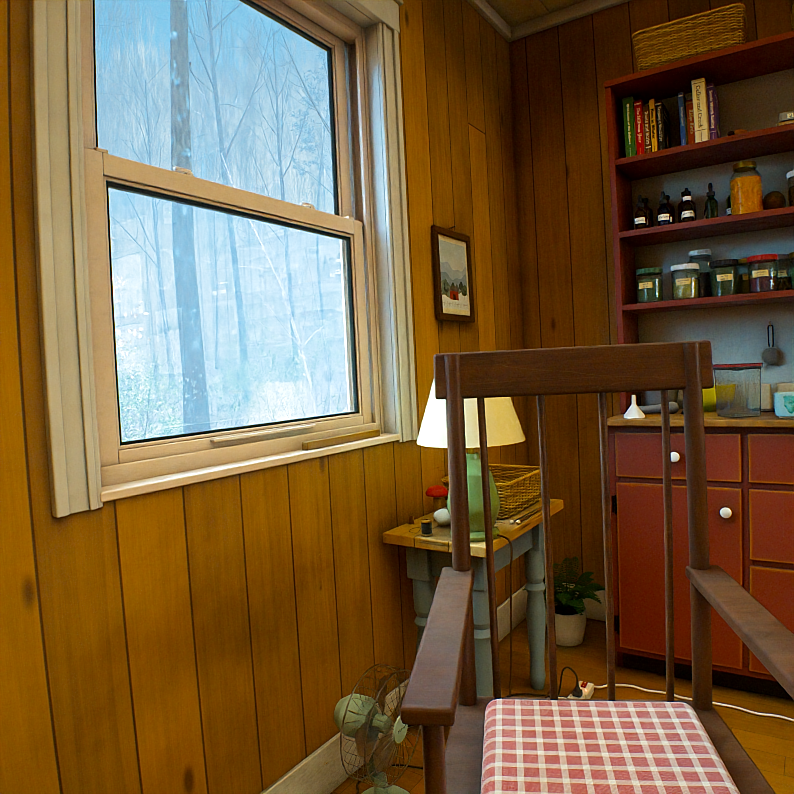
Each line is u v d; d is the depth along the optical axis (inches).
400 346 68.58
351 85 68.94
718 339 82.37
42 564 36.43
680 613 71.83
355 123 69.07
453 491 42.99
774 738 60.87
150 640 42.41
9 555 34.85
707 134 75.05
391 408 68.86
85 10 42.91
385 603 65.94
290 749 53.44
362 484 63.08
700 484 40.16
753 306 79.67
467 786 33.50
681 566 71.55
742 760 33.87
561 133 93.48
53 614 36.85
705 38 73.92
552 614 41.73
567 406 95.51
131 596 41.33
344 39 67.53
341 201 67.52
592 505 94.05
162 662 43.13
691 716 35.66
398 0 68.75
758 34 77.30
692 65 74.34
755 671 67.34
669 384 41.03
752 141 72.30
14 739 34.50
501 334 91.90
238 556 49.31
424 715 25.14
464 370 43.47
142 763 41.40
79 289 38.36
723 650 69.22
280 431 56.28
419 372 72.62
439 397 43.64
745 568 67.89
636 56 79.07
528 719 36.58
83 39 42.83
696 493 40.19
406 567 69.45
